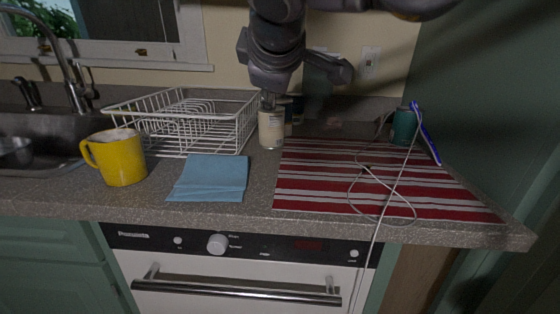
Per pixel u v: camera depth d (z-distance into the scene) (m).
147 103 0.940
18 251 0.519
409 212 0.404
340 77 0.272
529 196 0.391
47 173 0.479
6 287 0.591
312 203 0.418
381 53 0.819
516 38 0.424
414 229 0.372
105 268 0.538
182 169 0.518
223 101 0.915
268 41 0.217
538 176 0.373
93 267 0.529
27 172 0.480
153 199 0.416
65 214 0.408
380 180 0.500
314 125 0.848
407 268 0.724
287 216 0.385
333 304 0.449
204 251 0.485
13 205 0.406
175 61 0.925
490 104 0.472
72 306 0.613
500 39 0.457
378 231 0.379
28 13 0.703
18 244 0.512
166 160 0.556
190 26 0.804
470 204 0.432
